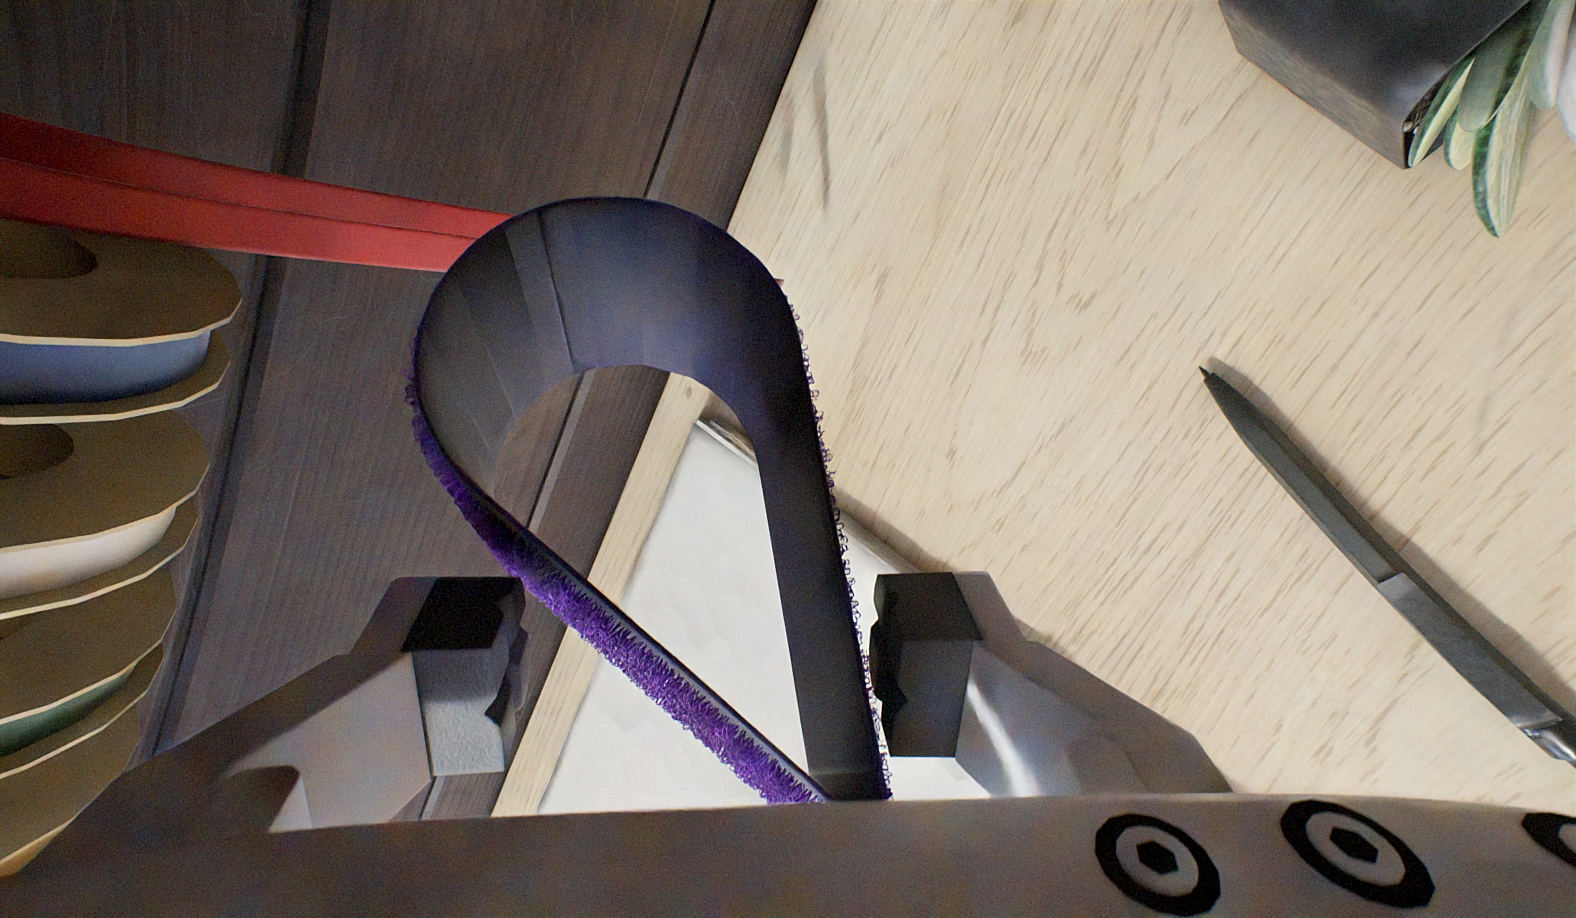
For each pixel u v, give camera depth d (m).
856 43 0.354
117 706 0.209
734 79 0.357
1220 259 0.288
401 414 0.329
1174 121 0.292
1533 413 0.252
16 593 0.175
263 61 0.237
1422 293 0.261
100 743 0.230
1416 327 0.262
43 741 0.199
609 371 0.400
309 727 0.086
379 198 0.225
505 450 0.380
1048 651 0.102
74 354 0.158
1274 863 0.066
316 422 0.305
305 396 0.297
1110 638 0.320
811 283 0.377
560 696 0.497
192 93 0.231
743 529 0.393
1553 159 0.247
